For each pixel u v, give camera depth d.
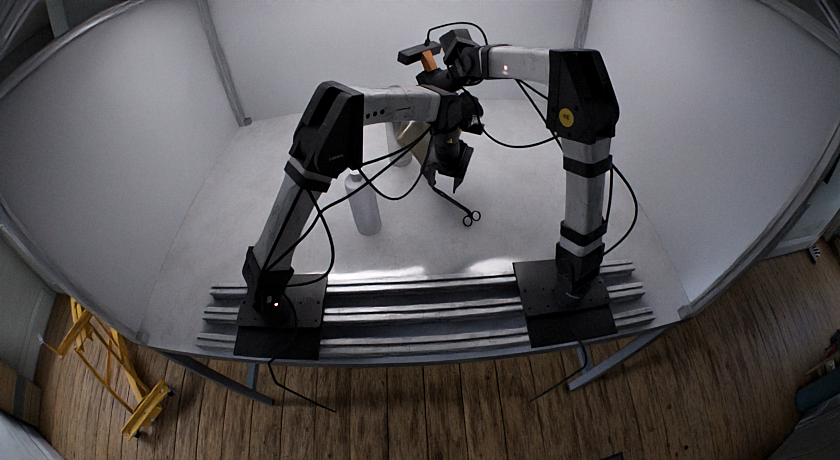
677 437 1.013
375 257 0.723
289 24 0.883
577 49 0.343
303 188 0.421
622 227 0.769
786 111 0.262
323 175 0.443
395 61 1.063
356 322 0.598
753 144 0.372
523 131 1.054
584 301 0.587
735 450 0.855
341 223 0.791
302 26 0.900
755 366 1.130
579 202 0.445
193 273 0.694
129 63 0.478
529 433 1.148
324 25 0.912
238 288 0.640
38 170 0.250
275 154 1.006
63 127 0.305
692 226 0.600
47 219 0.290
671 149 0.647
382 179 0.894
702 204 0.558
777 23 0.198
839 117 0.129
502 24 0.953
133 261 0.586
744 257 0.412
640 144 0.781
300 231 0.485
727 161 0.457
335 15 0.887
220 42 0.869
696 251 0.589
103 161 0.461
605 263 0.662
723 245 0.495
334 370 1.346
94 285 0.434
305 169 0.414
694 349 1.292
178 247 0.751
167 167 0.731
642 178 0.796
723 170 0.474
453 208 0.816
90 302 0.402
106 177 0.479
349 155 0.442
